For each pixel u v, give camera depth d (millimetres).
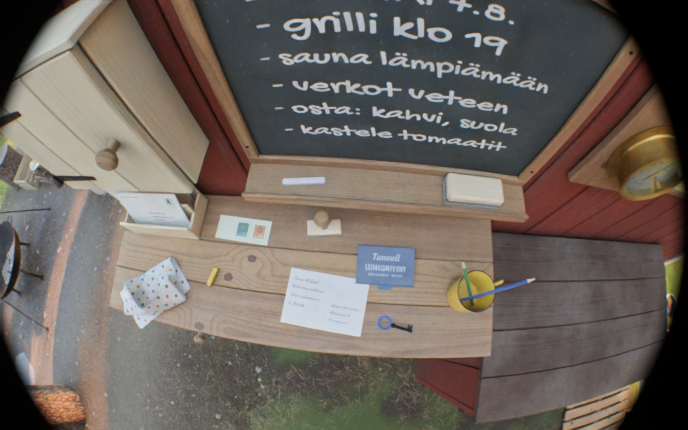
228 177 569
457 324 538
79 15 149
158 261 602
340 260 591
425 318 546
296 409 1282
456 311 539
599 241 651
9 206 1788
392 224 611
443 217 612
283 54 270
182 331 1424
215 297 574
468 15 200
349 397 1298
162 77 294
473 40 224
